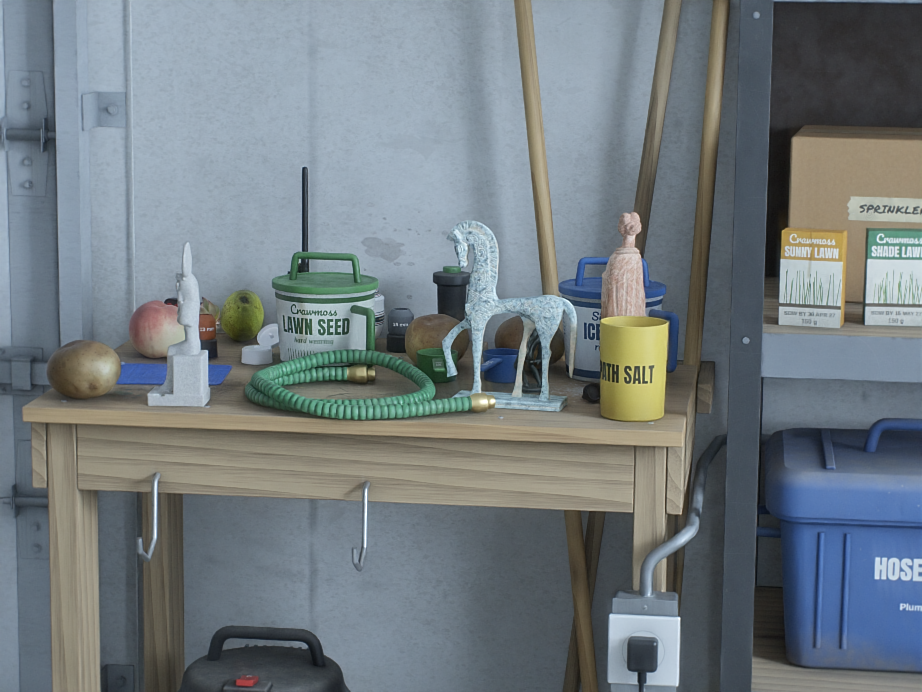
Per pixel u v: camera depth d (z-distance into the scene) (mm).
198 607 3538
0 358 3453
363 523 2885
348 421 2856
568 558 3448
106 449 2935
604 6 3305
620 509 2860
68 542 2963
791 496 2926
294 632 3222
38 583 3508
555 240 3371
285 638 3223
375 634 3508
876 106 3219
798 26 3215
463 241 2922
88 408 2903
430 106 3362
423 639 3499
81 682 2997
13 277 3431
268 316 3447
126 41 3406
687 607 3437
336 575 3501
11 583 3515
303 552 3501
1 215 3418
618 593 2855
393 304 3419
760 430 3325
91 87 3424
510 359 3078
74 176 3355
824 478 2924
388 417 2850
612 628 2827
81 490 2968
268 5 3369
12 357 3450
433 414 2887
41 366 3434
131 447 2930
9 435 3476
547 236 3285
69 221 3367
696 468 3155
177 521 3451
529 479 2869
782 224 3263
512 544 3456
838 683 2938
